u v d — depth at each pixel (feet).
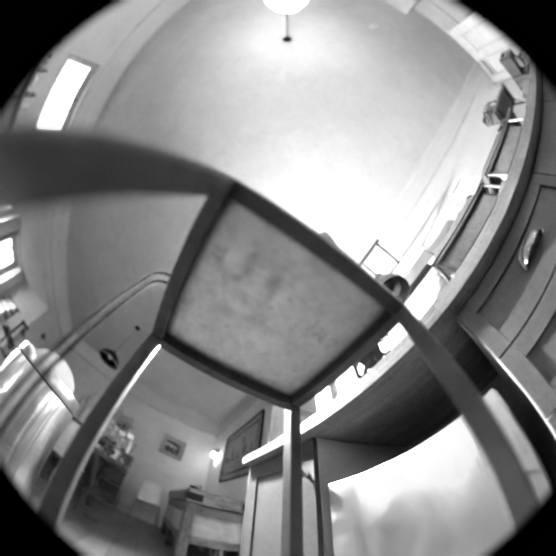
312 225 6.741
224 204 0.792
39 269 5.379
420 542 0.275
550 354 0.337
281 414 6.783
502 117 1.610
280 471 1.700
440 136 4.736
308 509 1.014
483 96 2.350
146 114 4.655
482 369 1.362
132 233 6.789
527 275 0.605
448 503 0.375
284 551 0.382
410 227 4.921
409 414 1.580
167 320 1.004
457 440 0.616
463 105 3.489
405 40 2.760
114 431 7.057
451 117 4.207
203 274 0.970
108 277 7.654
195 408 11.770
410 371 1.275
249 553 0.853
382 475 0.853
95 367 9.194
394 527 0.474
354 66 3.967
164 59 3.432
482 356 1.270
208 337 1.138
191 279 0.982
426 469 0.648
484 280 0.914
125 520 2.396
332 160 5.761
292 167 5.913
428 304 3.175
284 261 0.937
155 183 0.279
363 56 3.664
